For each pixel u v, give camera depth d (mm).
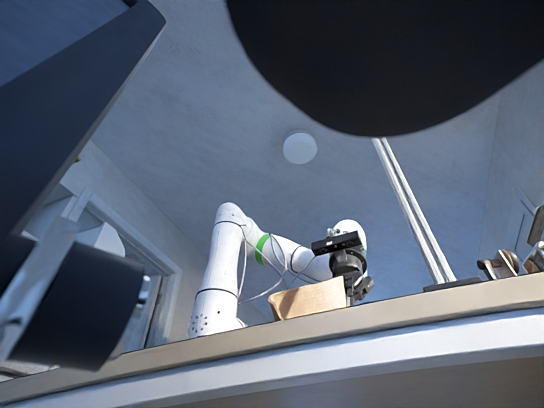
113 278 108
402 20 80
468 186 2600
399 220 2883
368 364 335
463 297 334
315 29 80
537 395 554
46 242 107
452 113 99
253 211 2733
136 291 111
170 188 2509
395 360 328
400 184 506
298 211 2752
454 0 77
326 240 793
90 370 109
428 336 331
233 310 894
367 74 89
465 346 315
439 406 613
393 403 593
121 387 427
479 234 3069
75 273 102
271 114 2067
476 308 324
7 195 111
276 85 90
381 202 2704
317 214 2788
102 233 1325
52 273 101
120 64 241
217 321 840
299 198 2636
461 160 2401
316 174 2452
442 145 2294
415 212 458
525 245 2275
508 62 89
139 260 3014
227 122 2099
